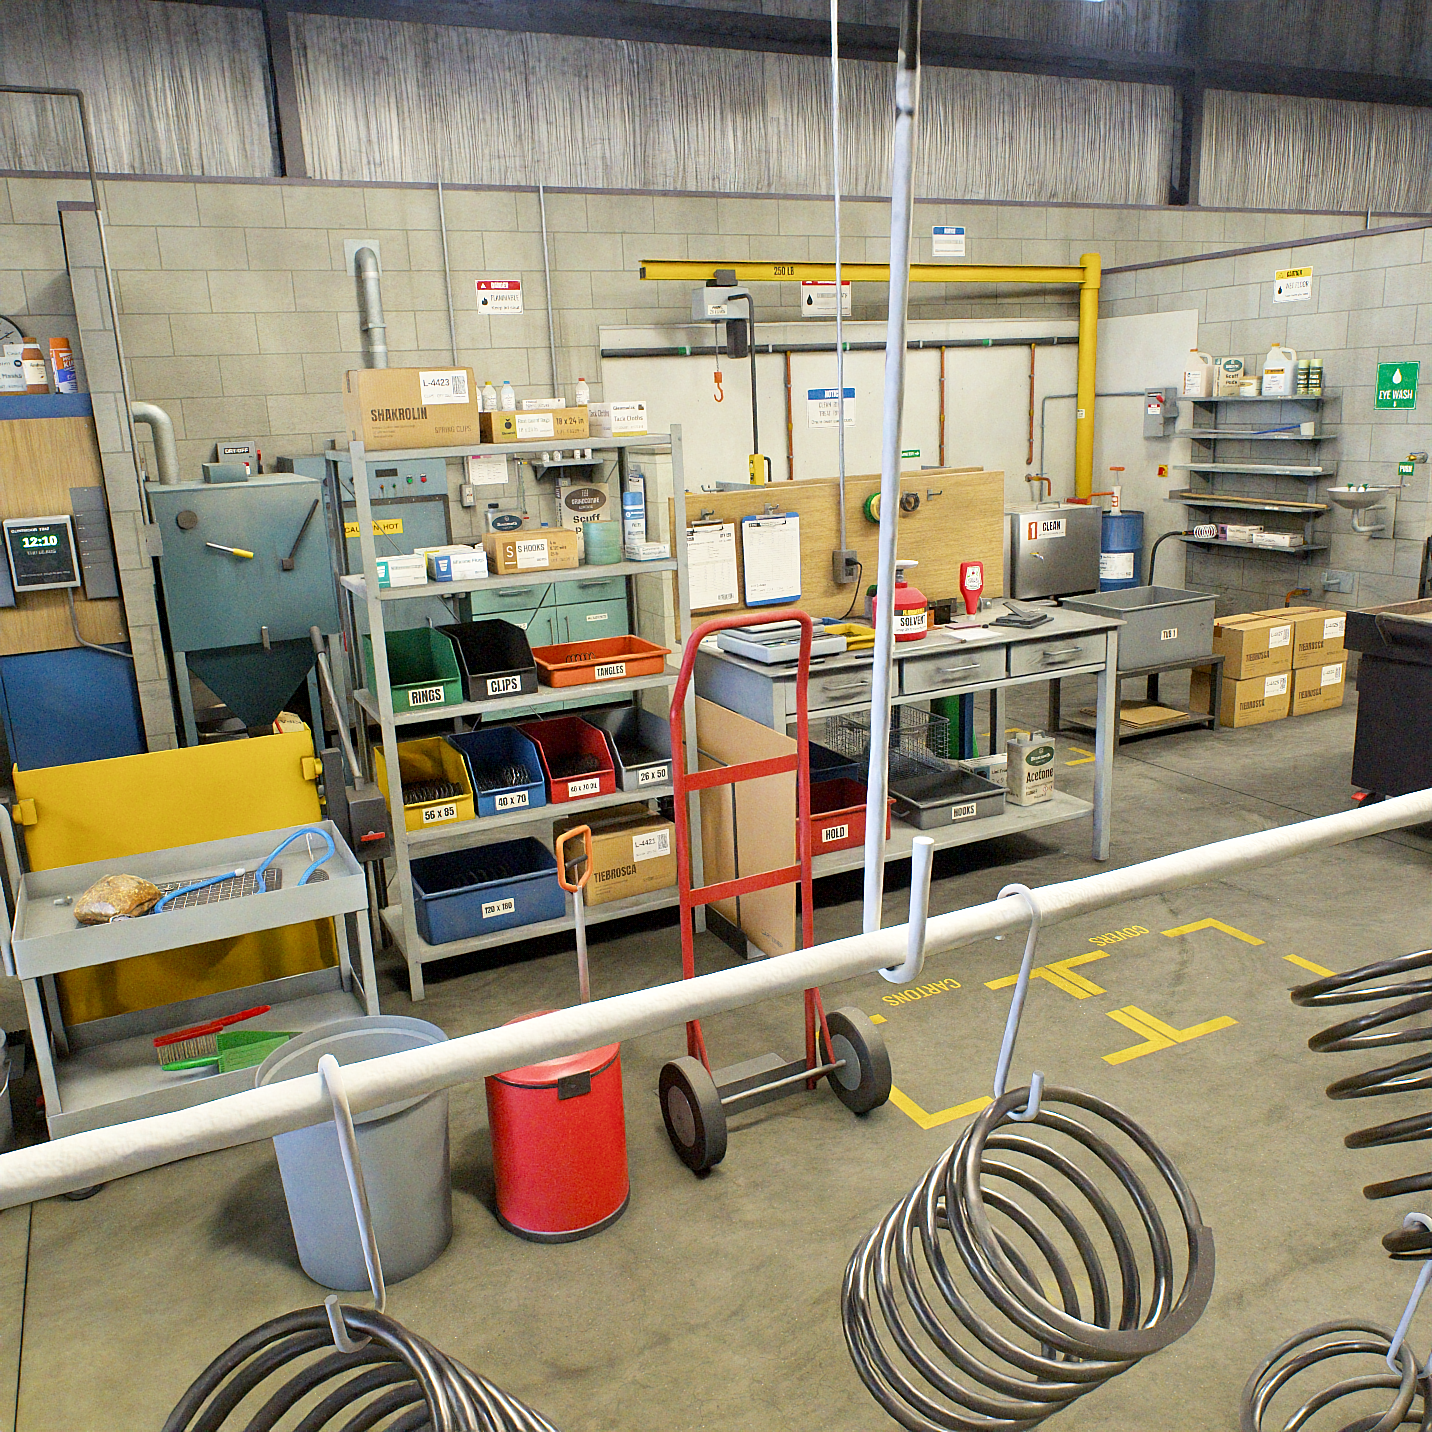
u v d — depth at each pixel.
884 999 3.657
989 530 4.895
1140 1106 3.065
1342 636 6.478
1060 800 4.706
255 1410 2.249
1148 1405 2.174
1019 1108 0.404
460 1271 2.587
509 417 3.635
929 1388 2.232
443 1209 2.630
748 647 3.982
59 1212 2.839
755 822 3.953
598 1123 2.639
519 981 3.874
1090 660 4.392
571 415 3.721
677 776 2.810
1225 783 5.446
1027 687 7.310
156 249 6.106
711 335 7.453
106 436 4.325
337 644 5.077
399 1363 0.348
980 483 4.830
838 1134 3.005
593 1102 2.619
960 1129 3.003
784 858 3.800
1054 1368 0.360
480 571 3.664
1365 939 3.905
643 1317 2.435
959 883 4.484
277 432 6.516
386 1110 2.433
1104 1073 3.218
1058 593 8.146
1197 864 0.398
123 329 6.114
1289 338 7.263
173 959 3.353
